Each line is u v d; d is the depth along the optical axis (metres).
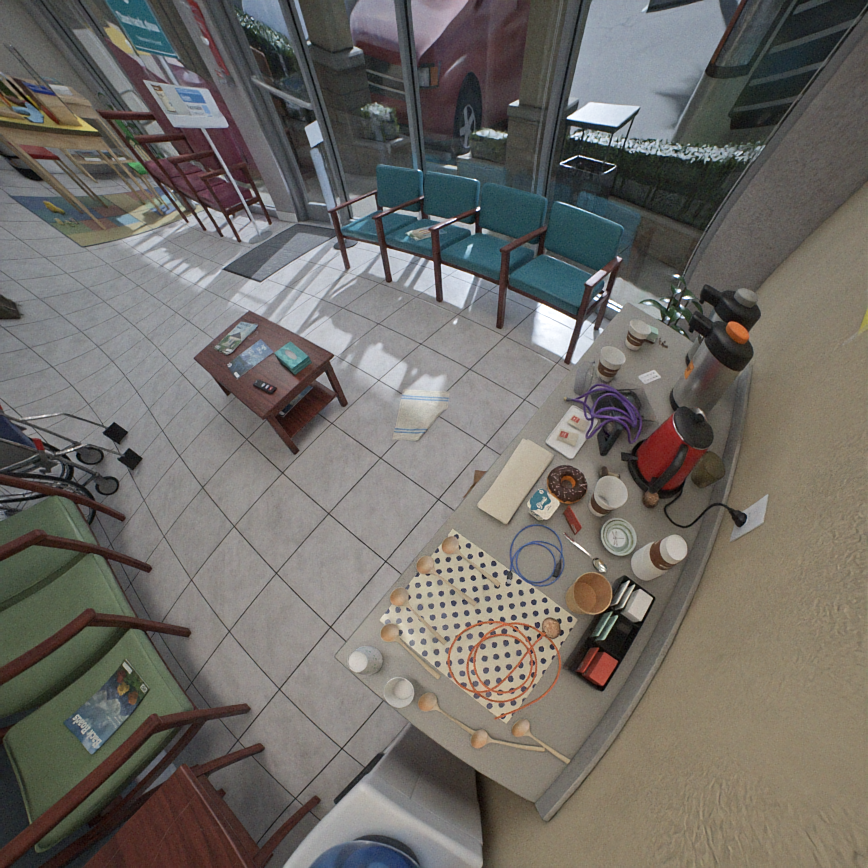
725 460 0.869
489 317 2.427
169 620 1.597
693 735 0.367
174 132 3.243
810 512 0.387
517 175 3.112
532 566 0.801
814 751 0.239
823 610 0.292
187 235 3.603
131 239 3.566
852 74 1.081
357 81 3.540
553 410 0.969
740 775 0.268
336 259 2.882
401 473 1.927
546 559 0.806
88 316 2.853
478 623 0.749
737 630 0.435
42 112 3.402
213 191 2.852
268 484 1.918
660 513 0.845
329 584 1.696
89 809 0.907
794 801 0.234
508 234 2.098
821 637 0.278
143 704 1.016
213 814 0.816
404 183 2.131
